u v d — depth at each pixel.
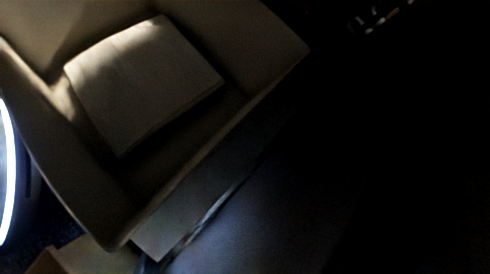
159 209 0.365
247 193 0.437
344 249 0.077
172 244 0.357
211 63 0.475
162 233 0.355
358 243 0.073
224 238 0.325
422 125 0.086
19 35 0.181
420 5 0.412
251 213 0.334
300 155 0.379
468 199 0.063
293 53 0.309
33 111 0.168
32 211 0.304
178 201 0.383
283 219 0.244
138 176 0.359
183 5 0.378
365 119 0.271
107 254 0.310
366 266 0.059
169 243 0.355
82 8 0.271
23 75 0.186
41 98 0.224
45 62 0.284
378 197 0.084
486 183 0.056
